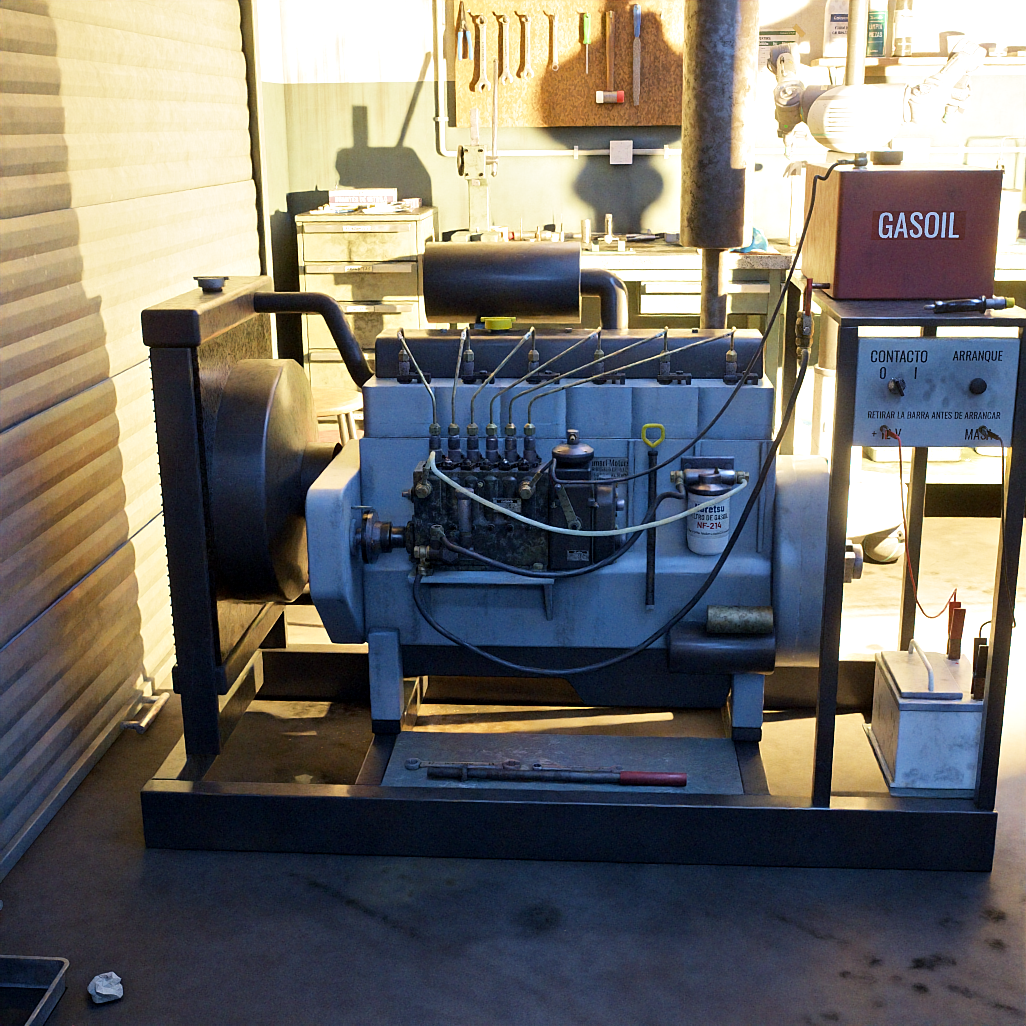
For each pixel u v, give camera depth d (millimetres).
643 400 2547
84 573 2862
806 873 2418
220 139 3864
